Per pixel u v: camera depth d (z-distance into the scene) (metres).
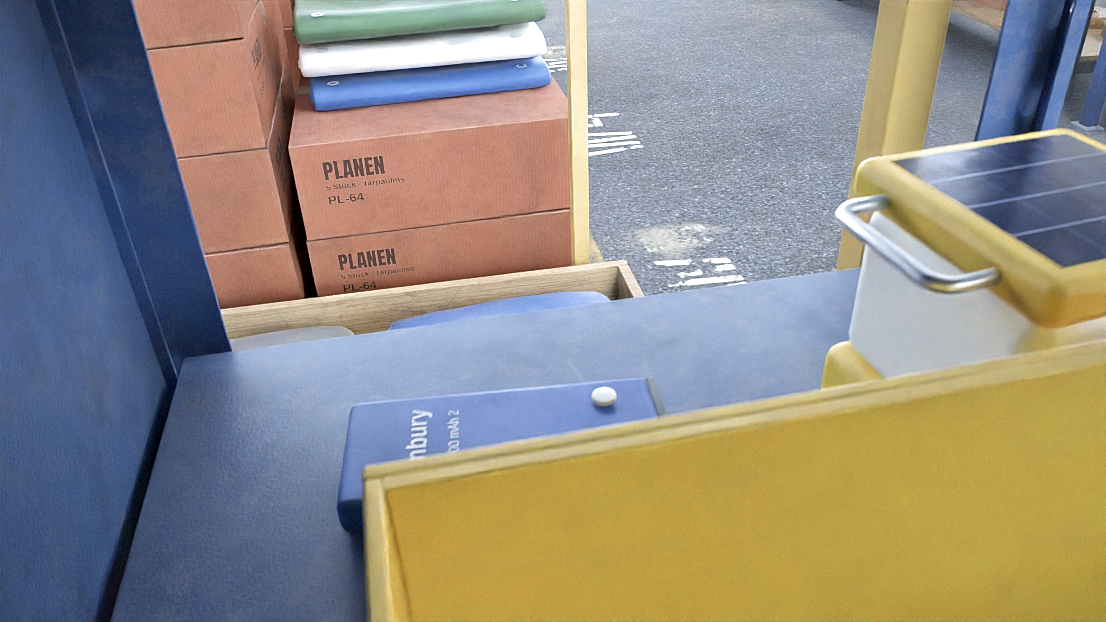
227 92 1.473
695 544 0.184
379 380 0.424
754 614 0.203
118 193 0.396
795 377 0.415
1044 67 0.458
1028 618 0.233
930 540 0.202
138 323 0.406
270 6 1.841
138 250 0.414
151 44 1.401
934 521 0.198
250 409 0.407
